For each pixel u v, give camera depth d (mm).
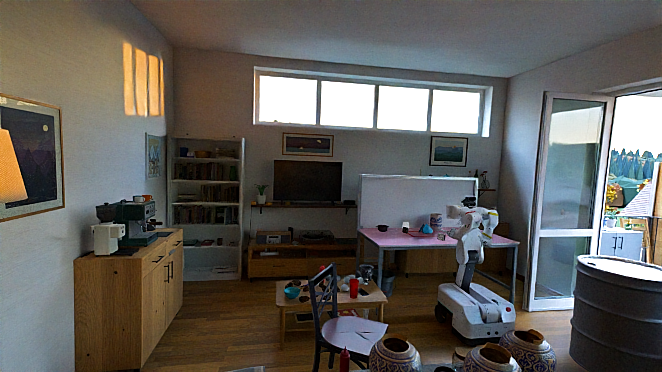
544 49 3769
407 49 3887
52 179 1958
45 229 1934
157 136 3608
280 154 4487
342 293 2932
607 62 3535
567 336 3170
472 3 2752
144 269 2329
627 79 3336
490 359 1778
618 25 3119
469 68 4568
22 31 1747
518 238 4706
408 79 4718
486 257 4706
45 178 1901
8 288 1690
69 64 2122
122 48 2819
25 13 1767
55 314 2047
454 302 3010
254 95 4438
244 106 4345
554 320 3485
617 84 3427
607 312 2519
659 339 2396
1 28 1621
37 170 1838
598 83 3621
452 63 4367
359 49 3944
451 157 4938
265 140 4434
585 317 2676
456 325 2969
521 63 4290
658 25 3098
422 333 3088
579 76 3844
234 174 4206
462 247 3146
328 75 4636
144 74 3277
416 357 1643
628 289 2433
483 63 4330
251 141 4402
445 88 5023
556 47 3700
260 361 2575
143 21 3244
